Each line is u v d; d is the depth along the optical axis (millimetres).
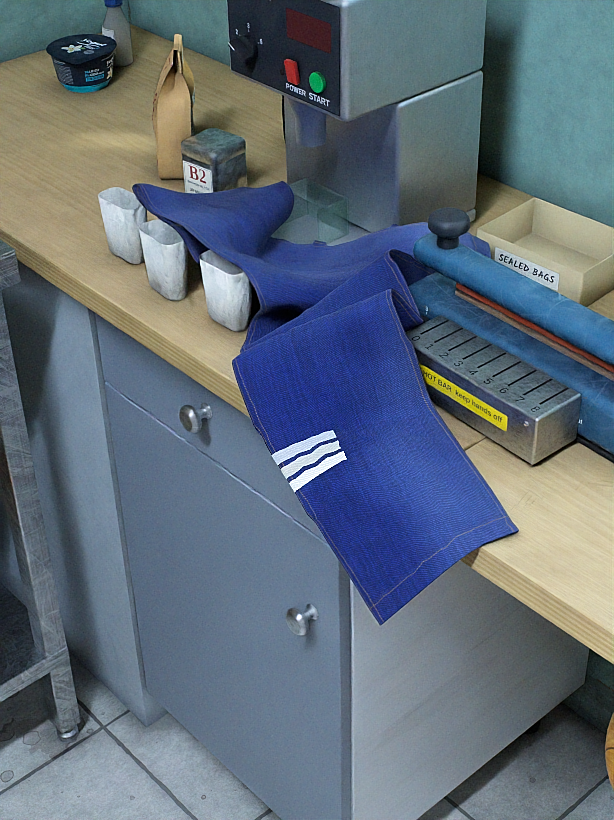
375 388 1296
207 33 2089
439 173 1540
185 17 2117
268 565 1555
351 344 1285
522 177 1699
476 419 1272
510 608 1751
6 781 2005
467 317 1343
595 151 1590
